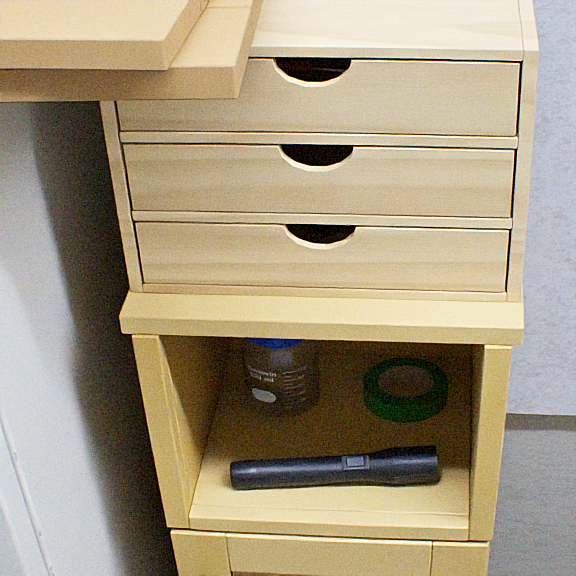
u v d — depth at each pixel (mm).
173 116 710
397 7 711
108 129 720
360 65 677
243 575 948
